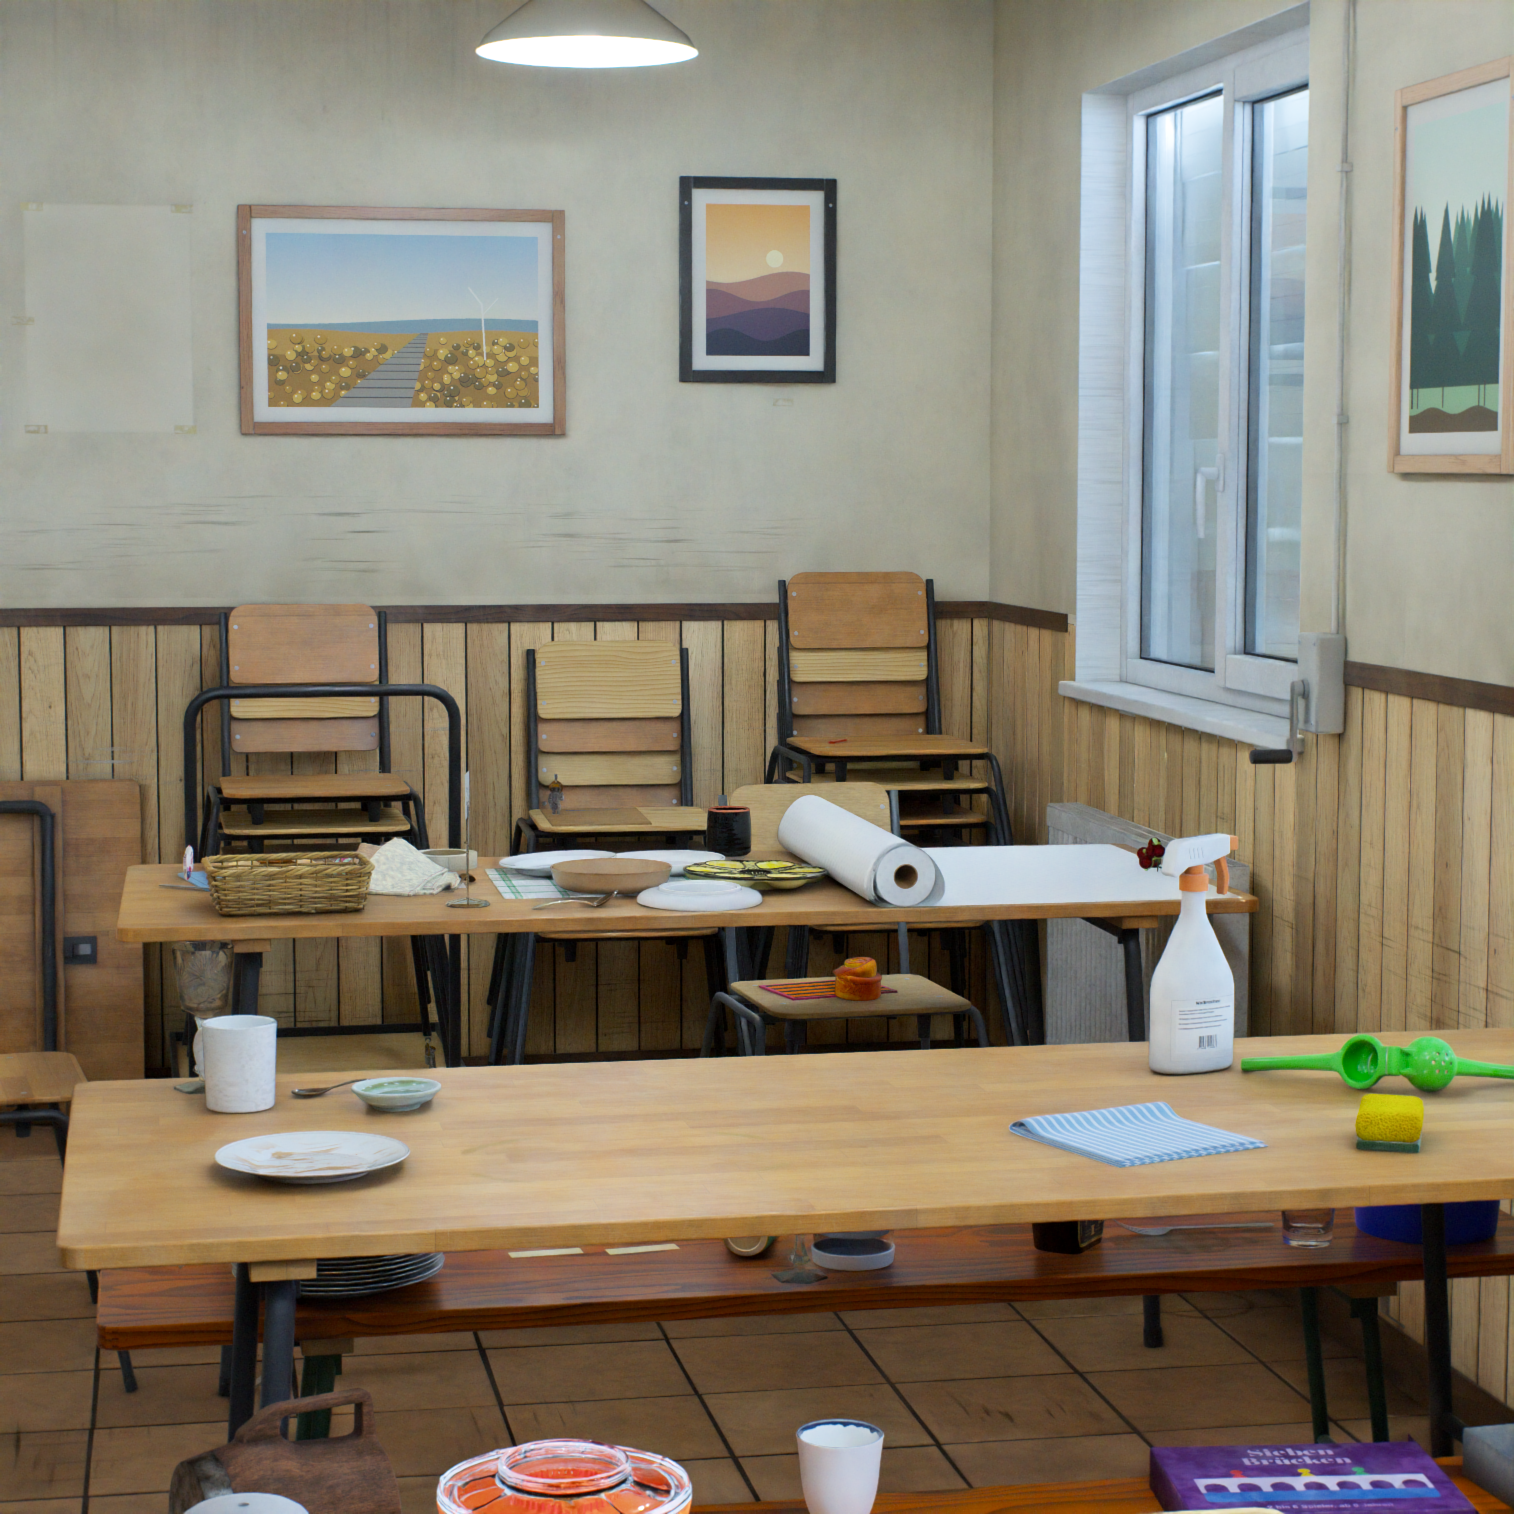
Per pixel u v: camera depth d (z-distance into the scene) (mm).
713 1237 2819
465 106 6766
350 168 6732
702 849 6605
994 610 7027
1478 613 4429
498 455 6851
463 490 6843
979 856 5423
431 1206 2854
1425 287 4561
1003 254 6922
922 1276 3669
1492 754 4395
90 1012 6686
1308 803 5108
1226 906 4879
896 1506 2857
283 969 6867
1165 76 6024
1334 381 4963
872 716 6927
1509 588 4324
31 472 6664
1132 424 6343
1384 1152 3082
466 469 6841
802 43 6894
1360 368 4854
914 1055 3589
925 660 6928
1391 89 4712
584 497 6896
